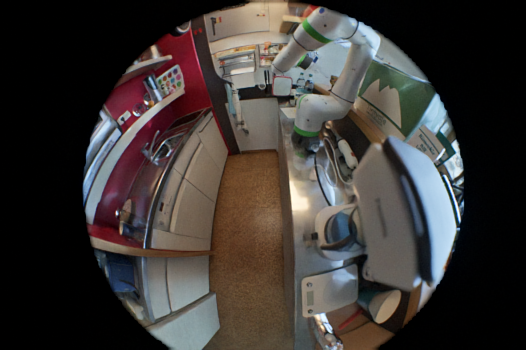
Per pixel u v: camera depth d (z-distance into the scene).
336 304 0.198
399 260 0.054
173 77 0.436
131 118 0.312
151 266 0.288
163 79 0.393
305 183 0.428
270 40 0.372
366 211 0.130
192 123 0.763
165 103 0.497
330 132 0.603
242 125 1.072
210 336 0.325
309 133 0.453
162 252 0.387
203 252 0.824
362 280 0.236
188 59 0.355
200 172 0.942
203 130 0.913
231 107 0.858
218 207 1.323
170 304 0.270
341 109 0.372
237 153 1.728
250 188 1.443
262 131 1.383
